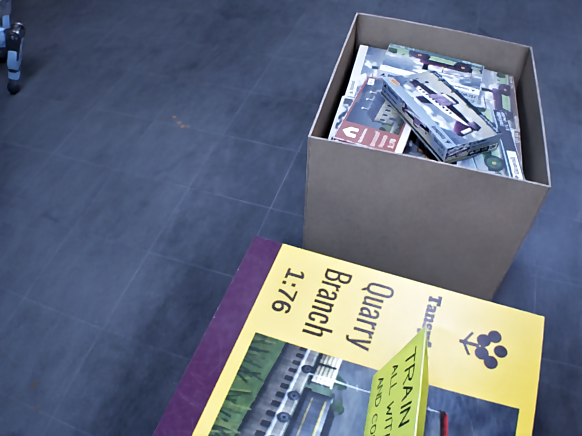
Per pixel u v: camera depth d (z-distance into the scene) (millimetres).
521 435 491
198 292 1187
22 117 1607
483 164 881
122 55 1835
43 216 1329
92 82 1726
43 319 1128
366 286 613
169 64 1789
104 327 1122
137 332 1116
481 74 1061
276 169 1447
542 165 860
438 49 1165
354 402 520
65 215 1332
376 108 972
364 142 908
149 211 1344
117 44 1888
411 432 391
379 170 879
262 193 1388
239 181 1416
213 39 1898
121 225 1313
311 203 983
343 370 543
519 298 1178
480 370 541
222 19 2001
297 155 1484
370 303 598
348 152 869
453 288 1056
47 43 1915
